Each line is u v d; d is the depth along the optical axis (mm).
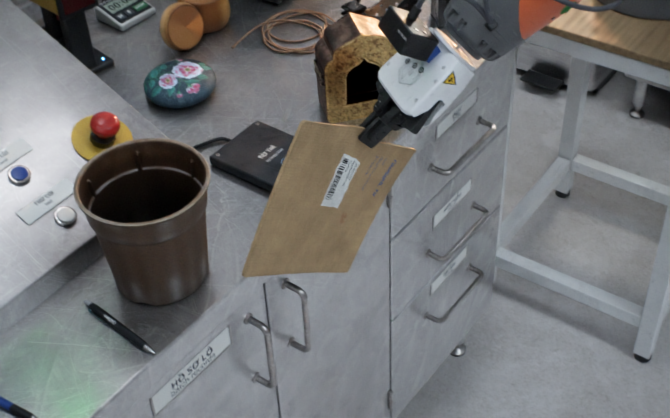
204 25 1745
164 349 1233
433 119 1337
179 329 1256
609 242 2645
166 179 1309
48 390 1191
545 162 2897
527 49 3132
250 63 1692
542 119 3048
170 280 1256
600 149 2932
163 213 1344
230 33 1764
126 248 1208
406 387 2040
